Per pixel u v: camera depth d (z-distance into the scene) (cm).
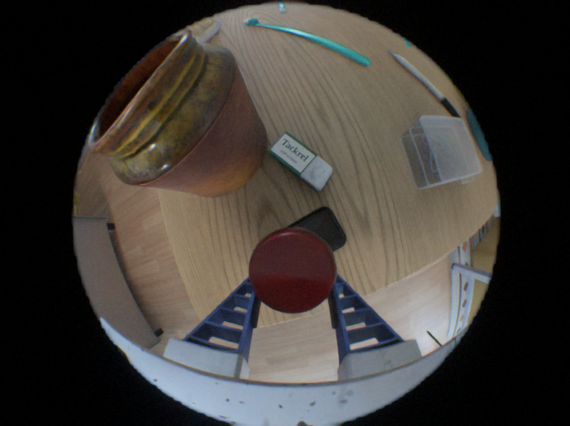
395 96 14.6
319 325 87.4
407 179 14.6
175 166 7.4
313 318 87.8
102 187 107.0
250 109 10.3
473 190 13.5
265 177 15.9
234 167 11.9
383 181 14.8
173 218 16.8
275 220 15.7
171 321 96.8
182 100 5.9
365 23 14.8
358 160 15.1
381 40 14.6
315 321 87.7
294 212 15.6
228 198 16.2
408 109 14.5
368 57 14.9
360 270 14.9
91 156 113.8
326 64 15.4
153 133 5.9
